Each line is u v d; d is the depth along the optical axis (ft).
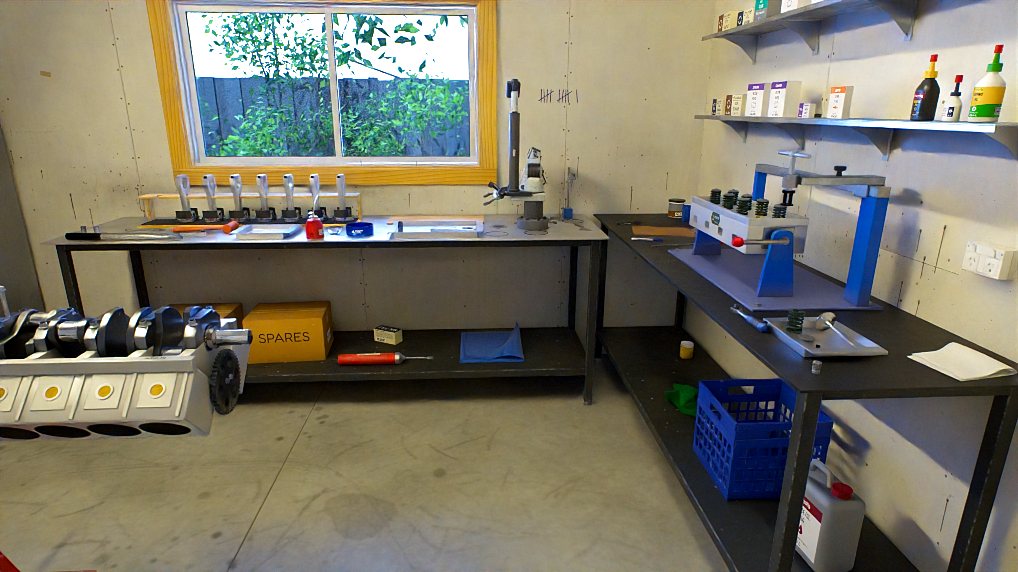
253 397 10.750
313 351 10.481
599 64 10.918
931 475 5.827
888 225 6.375
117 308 5.220
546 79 10.936
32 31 10.180
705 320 11.407
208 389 5.170
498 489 8.187
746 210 6.933
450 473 8.540
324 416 10.100
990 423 4.830
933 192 5.749
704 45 10.937
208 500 7.930
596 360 12.340
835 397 4.560
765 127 8.989
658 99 11.166
